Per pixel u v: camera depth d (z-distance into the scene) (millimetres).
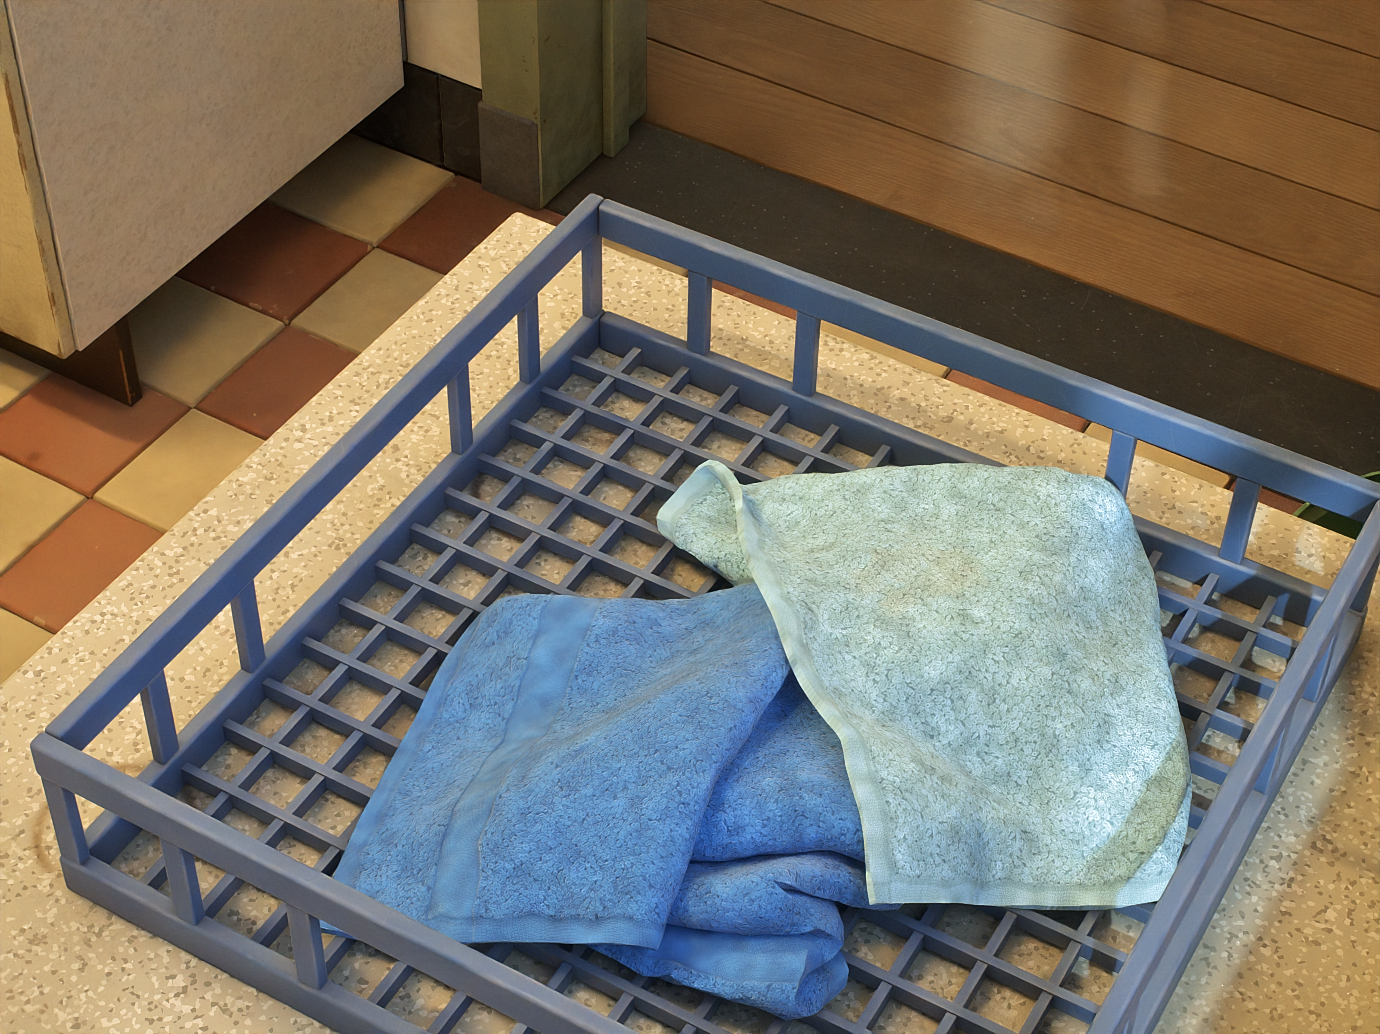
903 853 883
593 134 2747
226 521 1072
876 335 1060
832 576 973
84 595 2280
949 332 1040
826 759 913
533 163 2661
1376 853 951
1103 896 915
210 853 848
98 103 2242
